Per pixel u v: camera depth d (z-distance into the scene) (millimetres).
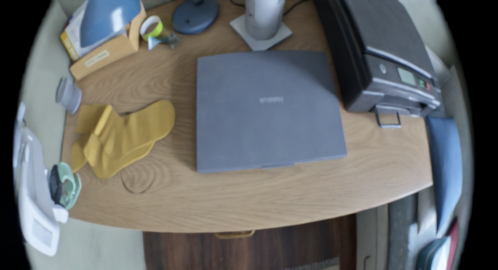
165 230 400
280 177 420
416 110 392
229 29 491
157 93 458
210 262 1082
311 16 505
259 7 372
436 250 426
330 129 409
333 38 435
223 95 423
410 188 408
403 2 389
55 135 404
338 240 1094
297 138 405
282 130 408
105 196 412
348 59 381
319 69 436
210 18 478
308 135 406
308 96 422
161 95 457
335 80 463
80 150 431
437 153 442
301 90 425
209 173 422
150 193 414
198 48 480
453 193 374
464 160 456
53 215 115
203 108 418
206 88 426
